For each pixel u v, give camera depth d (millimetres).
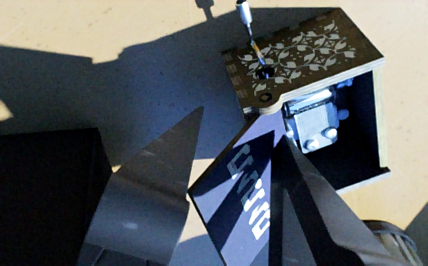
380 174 207
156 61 196
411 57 220
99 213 101
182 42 193
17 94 194
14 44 180
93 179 185
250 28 180
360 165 214
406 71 224
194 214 261
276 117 178
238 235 182
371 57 169
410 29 210
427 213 302
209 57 200
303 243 161
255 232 192
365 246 135
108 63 193
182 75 203
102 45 187
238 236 183
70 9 176
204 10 186
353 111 220
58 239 162
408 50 217
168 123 218
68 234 164
